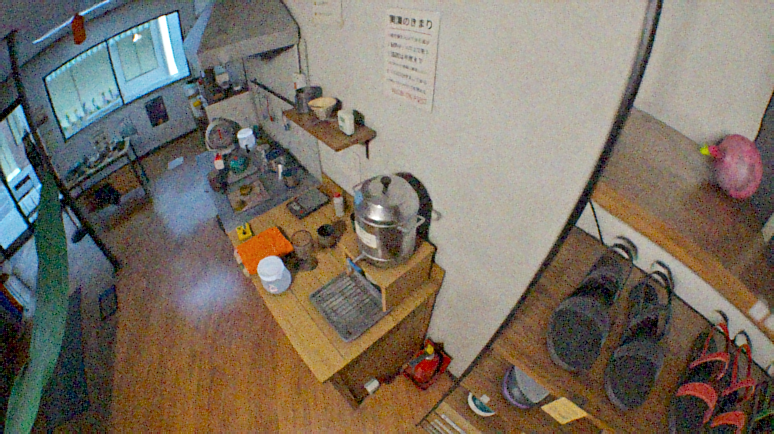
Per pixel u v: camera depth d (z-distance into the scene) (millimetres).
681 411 225
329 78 1033
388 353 1188
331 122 1015
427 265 1037
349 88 968
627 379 291
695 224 145
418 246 995
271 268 985
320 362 847
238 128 1922
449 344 1348
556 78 462
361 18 750
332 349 887
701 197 174
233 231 1257
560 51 428
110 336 1352
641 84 345
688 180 195
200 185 2847
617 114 139
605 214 507
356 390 1186
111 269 1822
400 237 833
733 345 284
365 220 792
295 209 1364
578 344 345
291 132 1570
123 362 1245
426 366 1304
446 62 630
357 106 985
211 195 1450
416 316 1165
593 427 419
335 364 848
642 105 360
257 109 1935
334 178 1421
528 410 474
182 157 3281
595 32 361
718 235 137
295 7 970
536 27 436
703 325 342
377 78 836
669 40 268
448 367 1517
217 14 842
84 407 806
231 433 1145
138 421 973
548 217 624
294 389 1437
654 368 294
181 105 3484
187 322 1641
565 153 523
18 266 1325
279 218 1342
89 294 1550
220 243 2241
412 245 923
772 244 116
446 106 700
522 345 365
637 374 294
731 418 150
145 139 3240
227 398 1308
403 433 1294
